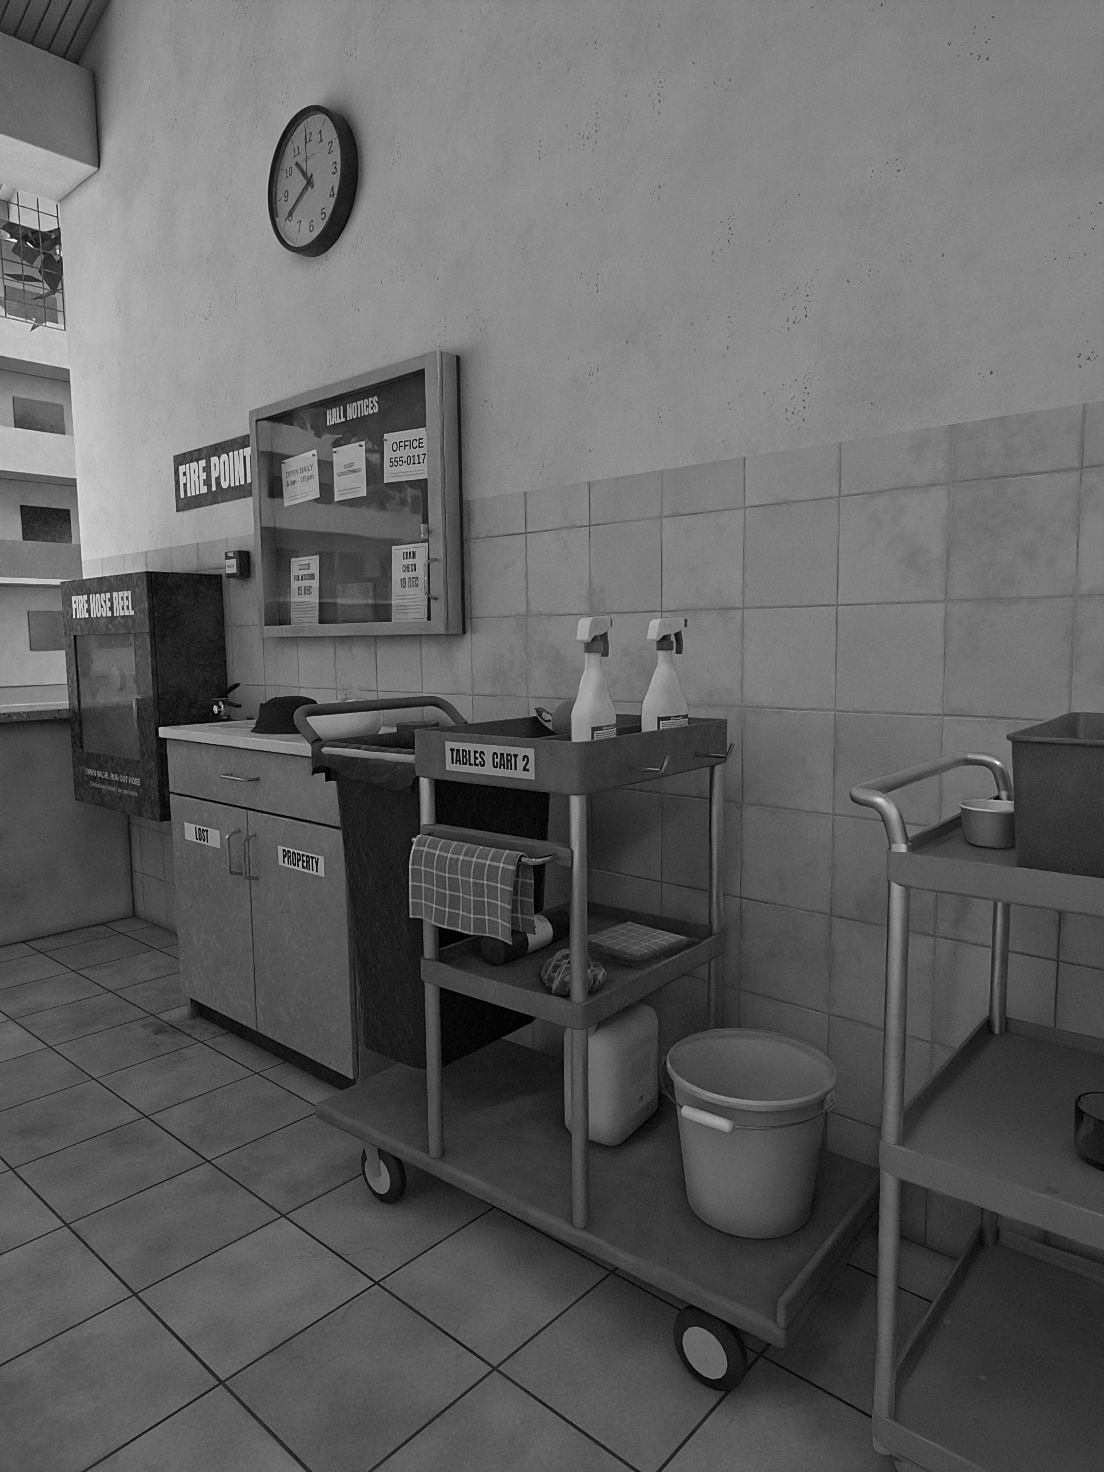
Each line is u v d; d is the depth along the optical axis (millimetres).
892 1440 1160
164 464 3439
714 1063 1699
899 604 1681
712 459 1910
